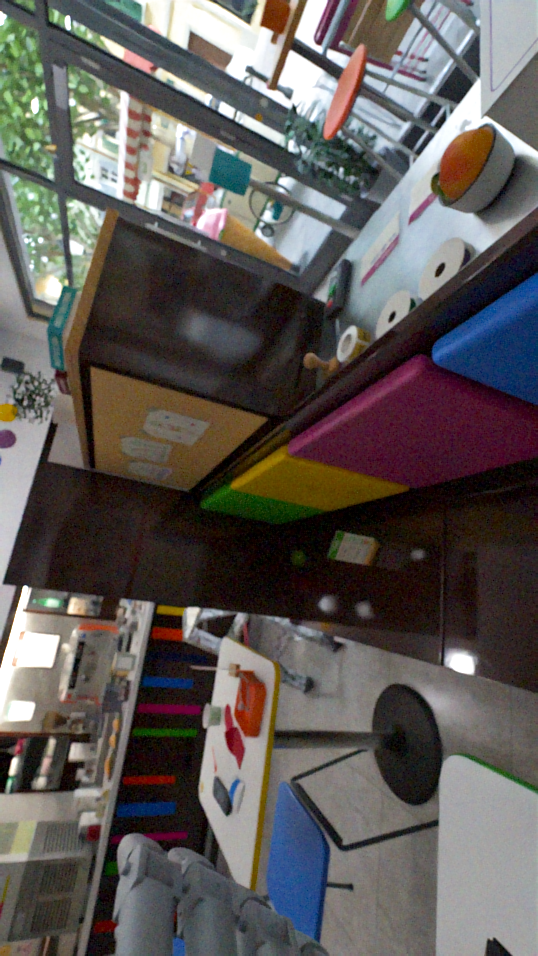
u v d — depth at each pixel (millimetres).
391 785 1648
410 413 695
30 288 4745
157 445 1277
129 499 1759
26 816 4271
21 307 4653
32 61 9323
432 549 1168
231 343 948
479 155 520
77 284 23582
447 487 1167
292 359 1003
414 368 587
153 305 893
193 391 895
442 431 746
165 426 1108
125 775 2772
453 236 631
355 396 748
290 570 1973
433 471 958
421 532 1225
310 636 2153
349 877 1784
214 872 129
